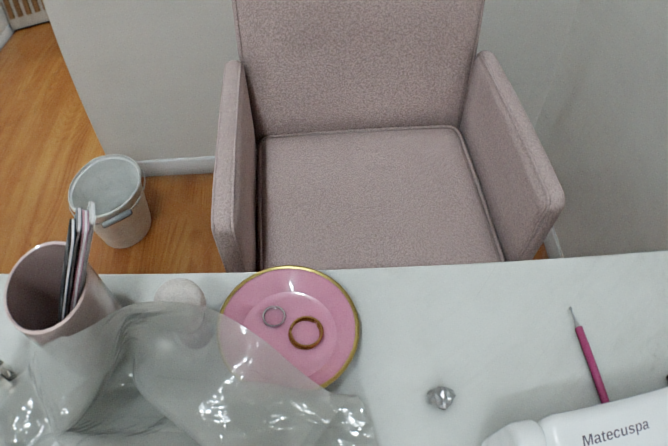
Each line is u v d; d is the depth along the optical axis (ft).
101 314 1.117
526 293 1.386
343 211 2.797
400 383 1.235
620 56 2.915
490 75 2.687
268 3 2.519
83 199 4.217
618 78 2.991
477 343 1.298
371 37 2.739
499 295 1.383
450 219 2.763
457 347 1.292
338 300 1.326
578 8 3.390
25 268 1.104
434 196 2.858
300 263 2.596
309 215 2.777
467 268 1.438
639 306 1.346
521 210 2.419
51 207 4.692
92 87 3.915
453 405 1.197
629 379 1.207
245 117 2.638
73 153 5.150
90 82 3.866
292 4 2.537
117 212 3.923
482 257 2.617
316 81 2.947
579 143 3.700
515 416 1.171
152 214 4.636
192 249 4.404
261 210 2.845
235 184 2.212
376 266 2.611
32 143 5.281
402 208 2.807
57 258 1.164
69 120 5.494
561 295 1.379
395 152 3.074
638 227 2.904
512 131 2.459
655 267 1.428
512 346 1.289
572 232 3.909
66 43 3.485
